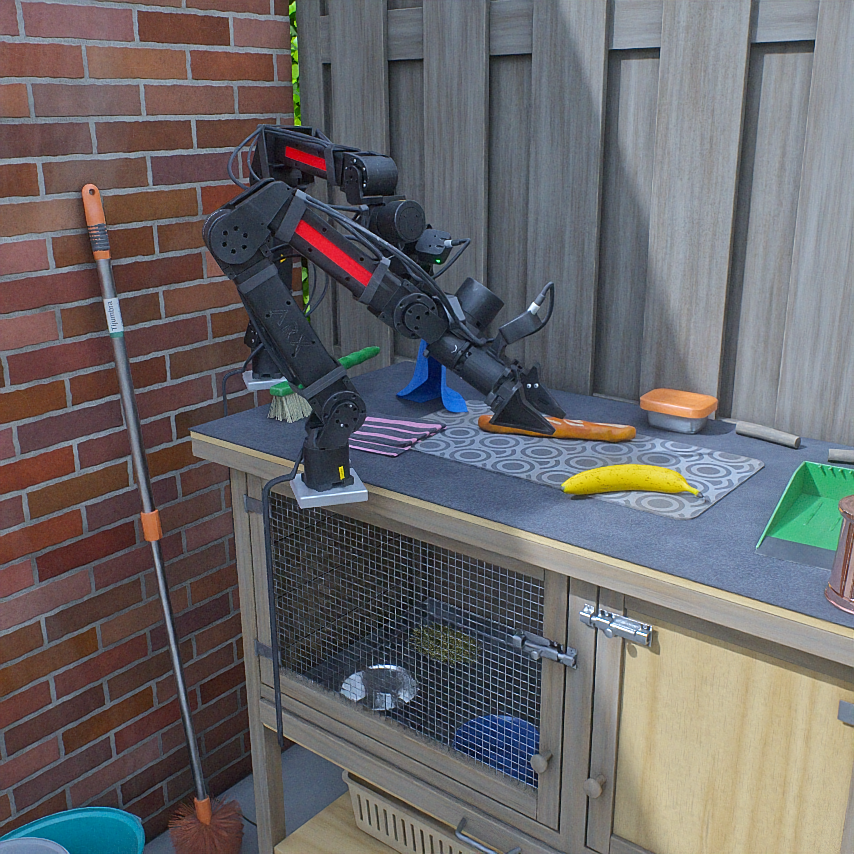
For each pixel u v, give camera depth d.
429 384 1.784
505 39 1.727
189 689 2.140
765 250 1.548
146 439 1.925
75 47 1.658
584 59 1.626
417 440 1.512
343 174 1.530
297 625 1.839
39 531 1.779
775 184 1.513
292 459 1.462
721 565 1.111
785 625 1.030
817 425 1.533
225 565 2.155
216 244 1.148
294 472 1.311
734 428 1.578
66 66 1.652
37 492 1.761
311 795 2.274
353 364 1.761
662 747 1.241
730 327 1.616
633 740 1.267
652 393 1.595
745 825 1.192
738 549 1.151
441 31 1.787
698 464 1.415
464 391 1.797
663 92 1.555
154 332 1.893
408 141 1.936
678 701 1.208
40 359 1.716
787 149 1.489
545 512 1.261
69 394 1.774
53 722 1.880
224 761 2.268
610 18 1.597
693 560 1.124
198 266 1.945
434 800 1.520
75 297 1.746
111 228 1.777
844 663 0.999
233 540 2.159
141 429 1.912
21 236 1.647
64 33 1.638
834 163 1.422
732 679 1.153
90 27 1.672
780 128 1.488
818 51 1.399
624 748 1.280
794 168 1.490
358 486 1.311
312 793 2.281
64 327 1.741
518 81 1.749
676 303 1.631
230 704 2.248
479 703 1.809
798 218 1.473
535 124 1.713
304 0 1.991
